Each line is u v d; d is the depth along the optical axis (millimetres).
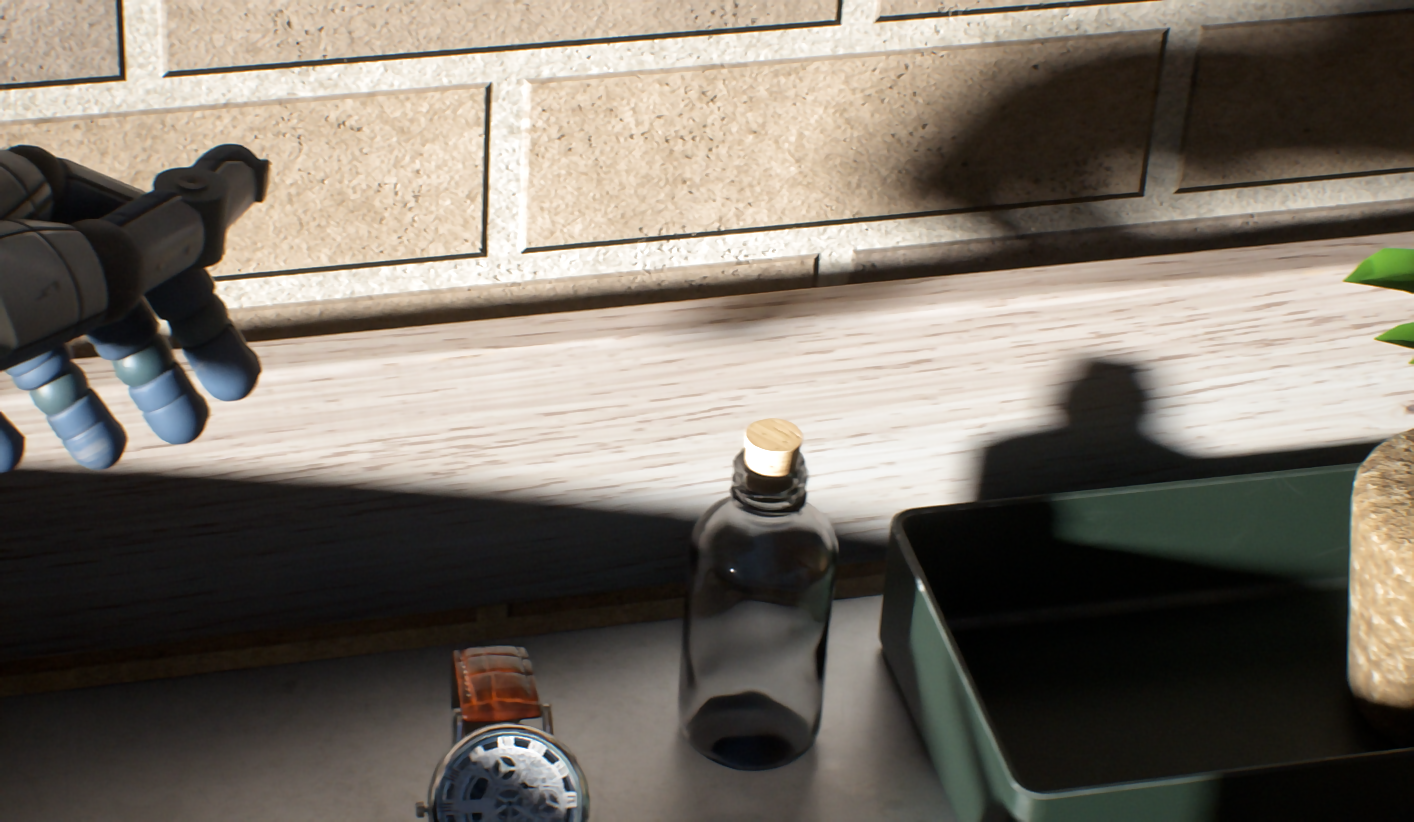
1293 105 1069
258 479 969
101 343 812
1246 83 1060
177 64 964
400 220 1012
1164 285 1012
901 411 1013
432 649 1001
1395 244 1036
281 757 960
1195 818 914
